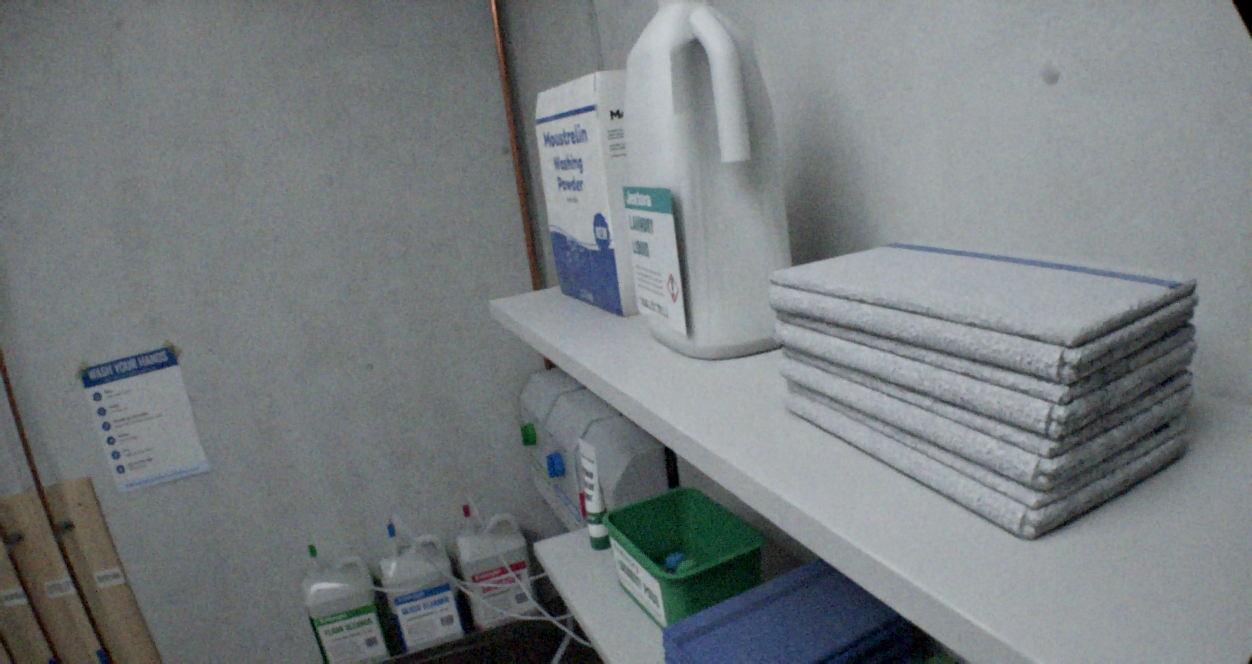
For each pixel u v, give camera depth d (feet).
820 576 2.299
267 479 5.044
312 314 4.964
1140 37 1.181
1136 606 0.726
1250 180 1.028
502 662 6.012
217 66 4.407
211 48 4.367
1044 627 0.741
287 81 4.602
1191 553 0.782
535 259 5.484
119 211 4.342
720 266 1.834
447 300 5.300
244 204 4.655
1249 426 1.042
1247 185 1.038
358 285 5.046
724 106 1.718
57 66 3.972
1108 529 0.888
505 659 6.017
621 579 2.834
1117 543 0.852
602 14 3.551
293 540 5.191
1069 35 1.344
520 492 5.792
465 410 5.504
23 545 4.358
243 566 5.080
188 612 4.972
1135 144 1.269
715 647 2.046
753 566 2.522
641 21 3.183
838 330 1.248
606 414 4.452
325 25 4.617
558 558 3.190
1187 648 0.629
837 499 1.114
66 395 4.398
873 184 2.072
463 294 5.335
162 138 4.363
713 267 1.831
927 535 0.974
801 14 2.173
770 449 1.326
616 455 3.941
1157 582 0.753
